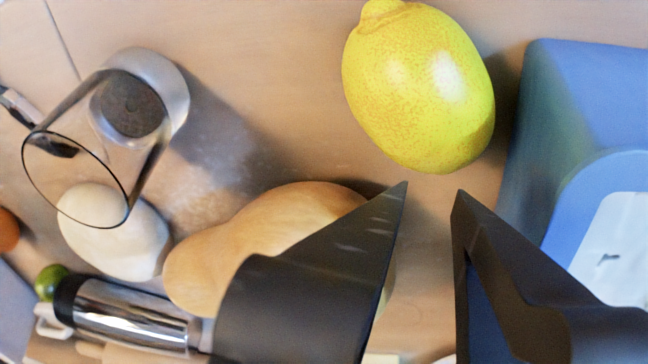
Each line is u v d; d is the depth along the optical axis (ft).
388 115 0.585
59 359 2.495
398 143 0.613
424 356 1.657
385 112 0.584
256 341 0.168
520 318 0.205
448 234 1.083
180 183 1.141
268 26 0.769
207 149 1.029
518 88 0.749
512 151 0.792
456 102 0.552
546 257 0.255
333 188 0.876
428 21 0.548
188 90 0.911
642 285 0.700
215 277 0.937
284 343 0.165
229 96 0.904
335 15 0.730
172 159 1.079
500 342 0.278
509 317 0.220
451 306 1.335
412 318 1.431
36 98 1.013
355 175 0.998
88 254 1.295
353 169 0.986
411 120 0.570
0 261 1.921
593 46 0.606
